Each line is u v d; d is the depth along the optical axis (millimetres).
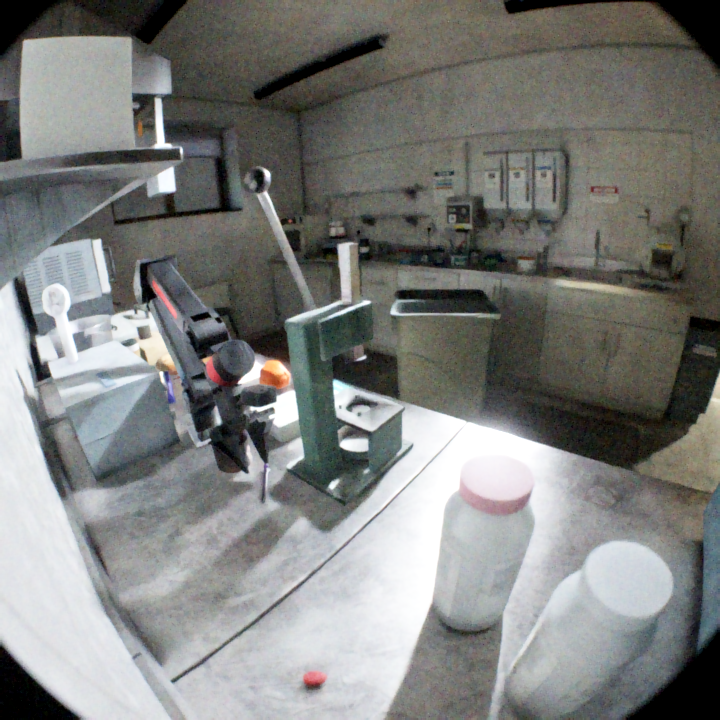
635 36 1569
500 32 1959
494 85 2509
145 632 338
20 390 505
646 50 1646
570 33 1788
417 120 3069
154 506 558
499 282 2499
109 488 595
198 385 699
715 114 1511
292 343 519
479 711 251
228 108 3271
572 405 2376
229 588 415
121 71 348
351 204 3894
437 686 285
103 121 356
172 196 3354
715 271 1896
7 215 343
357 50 2250
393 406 652
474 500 288
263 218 3950
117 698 131
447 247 3312
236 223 3704
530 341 2478
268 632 357
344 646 340
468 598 316
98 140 359
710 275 1930
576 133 2254
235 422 602
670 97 1691
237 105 3335
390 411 636
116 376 673
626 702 210
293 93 3272
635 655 159
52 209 390
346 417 626
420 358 1716
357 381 3007
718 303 1937
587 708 221
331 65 2480
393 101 3144
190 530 511
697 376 1831
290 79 2739
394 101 3138
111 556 446
